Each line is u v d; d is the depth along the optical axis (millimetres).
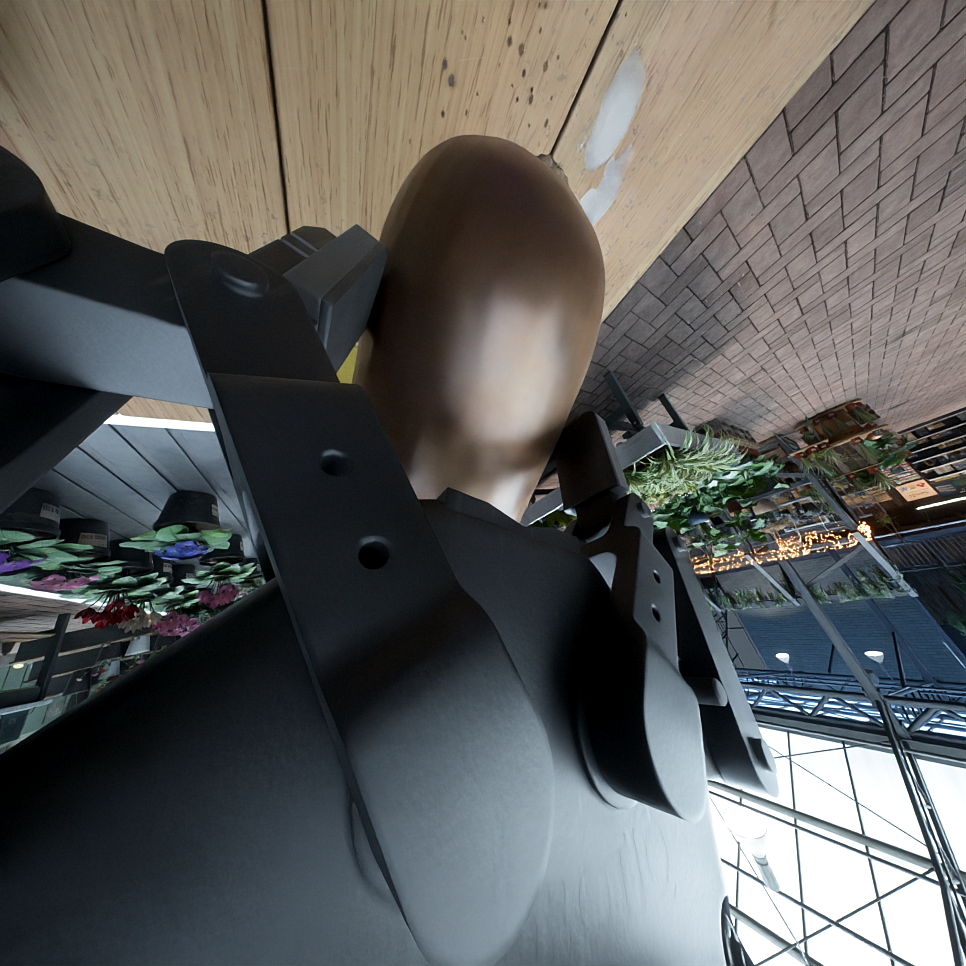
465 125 154
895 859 3367
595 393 1934
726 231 1118
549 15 131
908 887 3170
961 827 3302
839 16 157
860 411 4116
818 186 1057
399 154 157
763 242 1213
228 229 165
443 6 122
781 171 973
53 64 111
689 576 75
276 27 116
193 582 769
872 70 797
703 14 143
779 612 10122
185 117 129
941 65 831
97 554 598
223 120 132
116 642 3759
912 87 860
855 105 861
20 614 2618
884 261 1539
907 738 4044
